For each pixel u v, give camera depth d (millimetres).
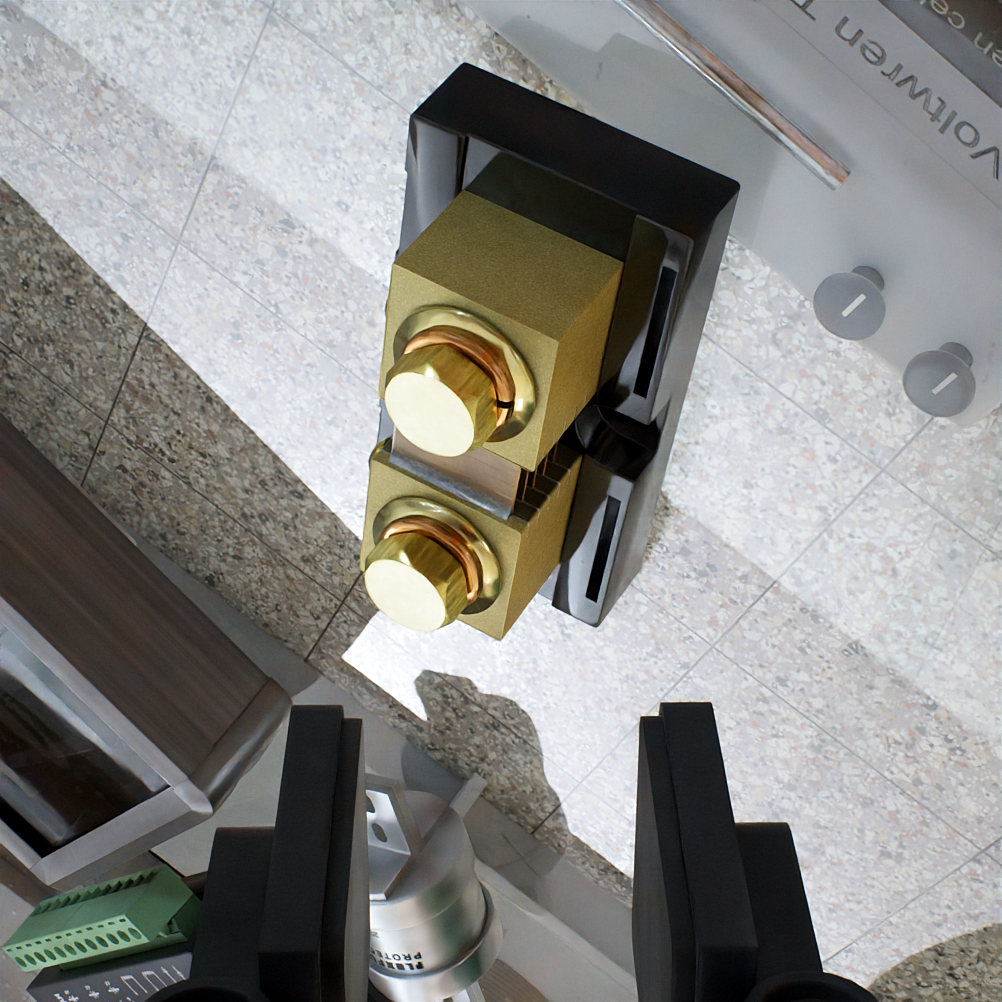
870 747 1821
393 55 1590
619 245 279
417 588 299
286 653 2176
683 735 201
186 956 448
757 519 1712
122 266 1917
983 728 1735
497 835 2156
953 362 466
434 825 405
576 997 2141
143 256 1892
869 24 477
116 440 2098
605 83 481
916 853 1881
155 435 2059
